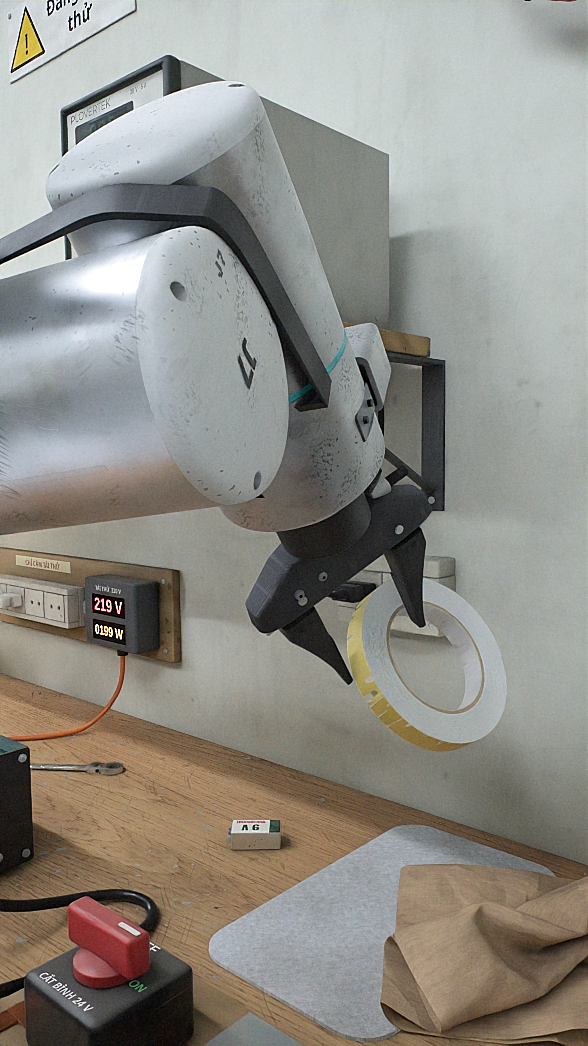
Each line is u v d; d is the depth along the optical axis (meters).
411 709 0.521
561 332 0.702
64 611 1.163
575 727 0.718
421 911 0.629
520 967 0.543
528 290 0.718
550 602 0.725
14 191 1.249
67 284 0.278
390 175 0.804
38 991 0.463
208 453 0.272
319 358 0.369
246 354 0.298
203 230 0.289
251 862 0.723
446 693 0.803
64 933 0.618
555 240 0.699
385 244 0.751
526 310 0.721
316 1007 0.529
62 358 0.269
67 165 0.334
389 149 0.802
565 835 0.732
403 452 0.817
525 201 0.715
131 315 0.259
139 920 0.634
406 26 0.780
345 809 0.829
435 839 0.757
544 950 0.566
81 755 0.986
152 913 0.629
